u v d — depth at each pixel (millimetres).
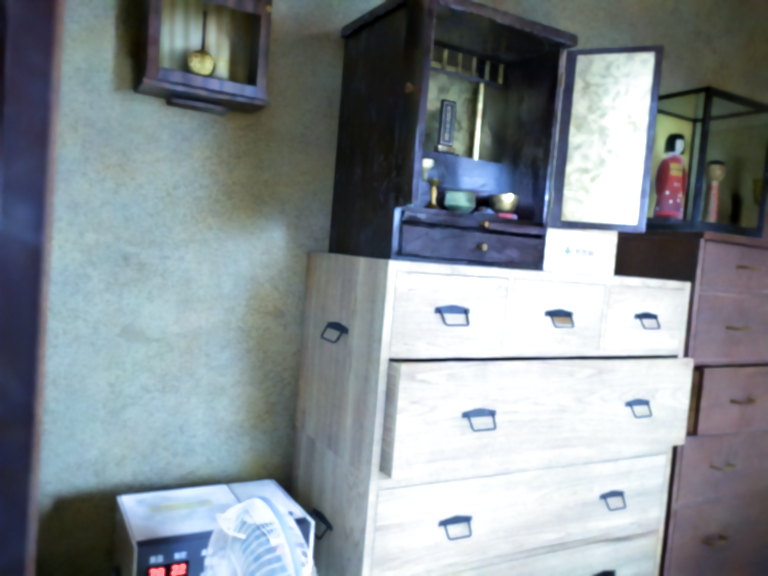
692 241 1919
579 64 1661
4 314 259
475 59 1785
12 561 269
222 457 1724
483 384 1475
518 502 1631
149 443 1628
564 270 1914
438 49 1771
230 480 1741
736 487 2096
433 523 1506
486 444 1495
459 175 1788
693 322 1914
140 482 1626
